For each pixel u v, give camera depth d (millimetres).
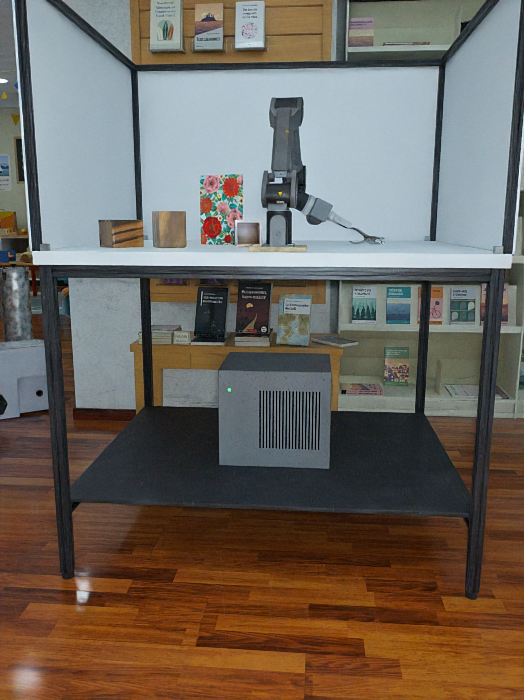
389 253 1471
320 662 1406
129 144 2331
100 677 1358
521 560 1830
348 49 2865
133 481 1823
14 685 1335
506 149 1507
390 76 2281
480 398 1541
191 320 2970
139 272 1547
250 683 1342
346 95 2306
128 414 3081
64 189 1734
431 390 3281
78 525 2035
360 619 1558
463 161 1942
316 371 1869
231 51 2697
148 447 2096
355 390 3198
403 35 3072
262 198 1523
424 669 1385
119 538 1952
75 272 1560
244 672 1374
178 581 1720
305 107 2326
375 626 1531
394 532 1993
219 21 2650
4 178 9696
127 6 2716
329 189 2378
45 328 1588
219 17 2649
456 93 2057
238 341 2614
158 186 2429
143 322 2499
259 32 2623
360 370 3426
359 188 2368
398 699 1298
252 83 2325
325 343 2661
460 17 2823
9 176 9683
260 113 2344
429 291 2381
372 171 2352
